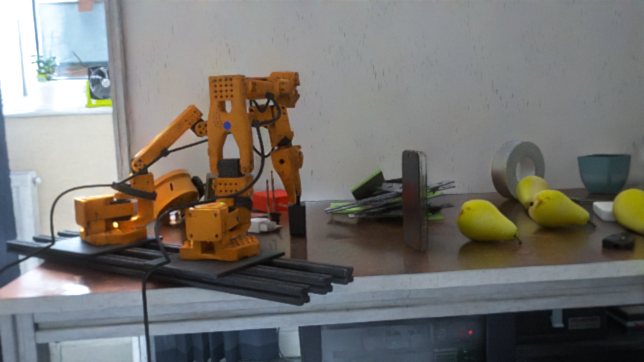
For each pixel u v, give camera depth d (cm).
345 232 111.3
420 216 92.6
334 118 150.6
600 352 227.3
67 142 221.5
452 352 179.6
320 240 105.3
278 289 71.0
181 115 100.1
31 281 85.7
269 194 140.3
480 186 154.8
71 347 228.0
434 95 152.3
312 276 74.6
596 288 86.1
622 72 154.6
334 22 148.0
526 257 87.9
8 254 213.1
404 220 99.2
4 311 78.1
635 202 100.1
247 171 88.2
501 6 150.2
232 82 86.9
